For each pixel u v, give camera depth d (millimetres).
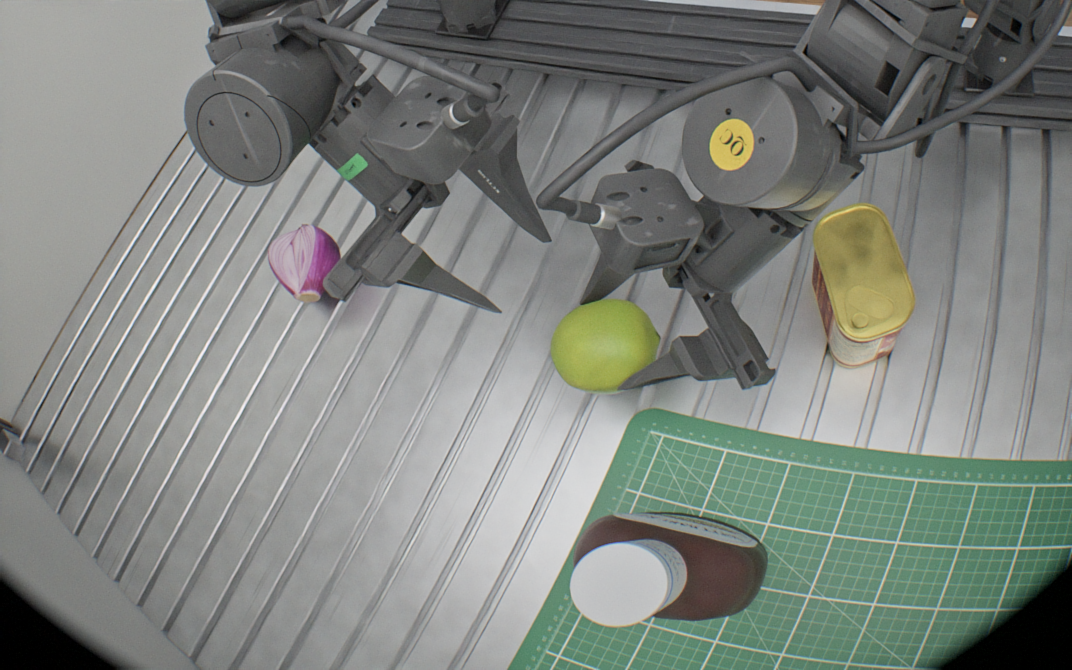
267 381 566
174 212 766
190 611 384
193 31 876
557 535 404
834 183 325
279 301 632
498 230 626
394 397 527
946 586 270
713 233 362
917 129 309
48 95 681
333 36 315
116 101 770
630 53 691
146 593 402
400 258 363
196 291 667
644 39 696
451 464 480
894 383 406
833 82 322
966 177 499
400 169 336
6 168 625
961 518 304
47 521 436
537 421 481
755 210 357
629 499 410
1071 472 284
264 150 315
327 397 541
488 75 772
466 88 287
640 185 346
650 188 345
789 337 467
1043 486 289
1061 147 473
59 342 655
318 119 348
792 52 343
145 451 525
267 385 563
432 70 292
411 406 517
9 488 441
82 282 709
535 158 672
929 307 437
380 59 848
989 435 342
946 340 412
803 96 317
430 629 360
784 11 704
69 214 701
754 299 500
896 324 374
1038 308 400
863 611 283
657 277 543
